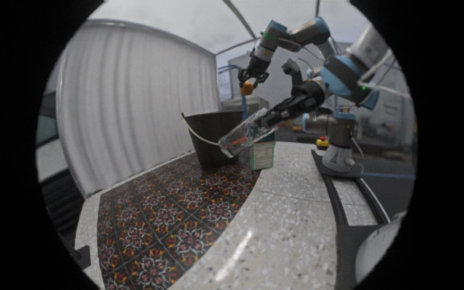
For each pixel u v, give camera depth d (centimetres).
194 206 23.4
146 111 44.2
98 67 16.0
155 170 44.6
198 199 26.0
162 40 37.3
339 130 22.0
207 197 26.7
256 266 9.0
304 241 10.7
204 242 13.9
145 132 45.8
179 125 62.4
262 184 30.0
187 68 59.0
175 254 10.9
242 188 29.4
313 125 31.6
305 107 13.4
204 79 75.2
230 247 12.9
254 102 908.0
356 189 15.2
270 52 23.0
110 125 28.6
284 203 21.0
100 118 24.4
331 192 17.3
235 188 29.7
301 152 49.5
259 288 5.4
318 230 11.4
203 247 12.9
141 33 24.8
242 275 7.8
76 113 13.4
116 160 32.0
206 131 38.1
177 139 63.1
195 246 13.0
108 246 6.7
